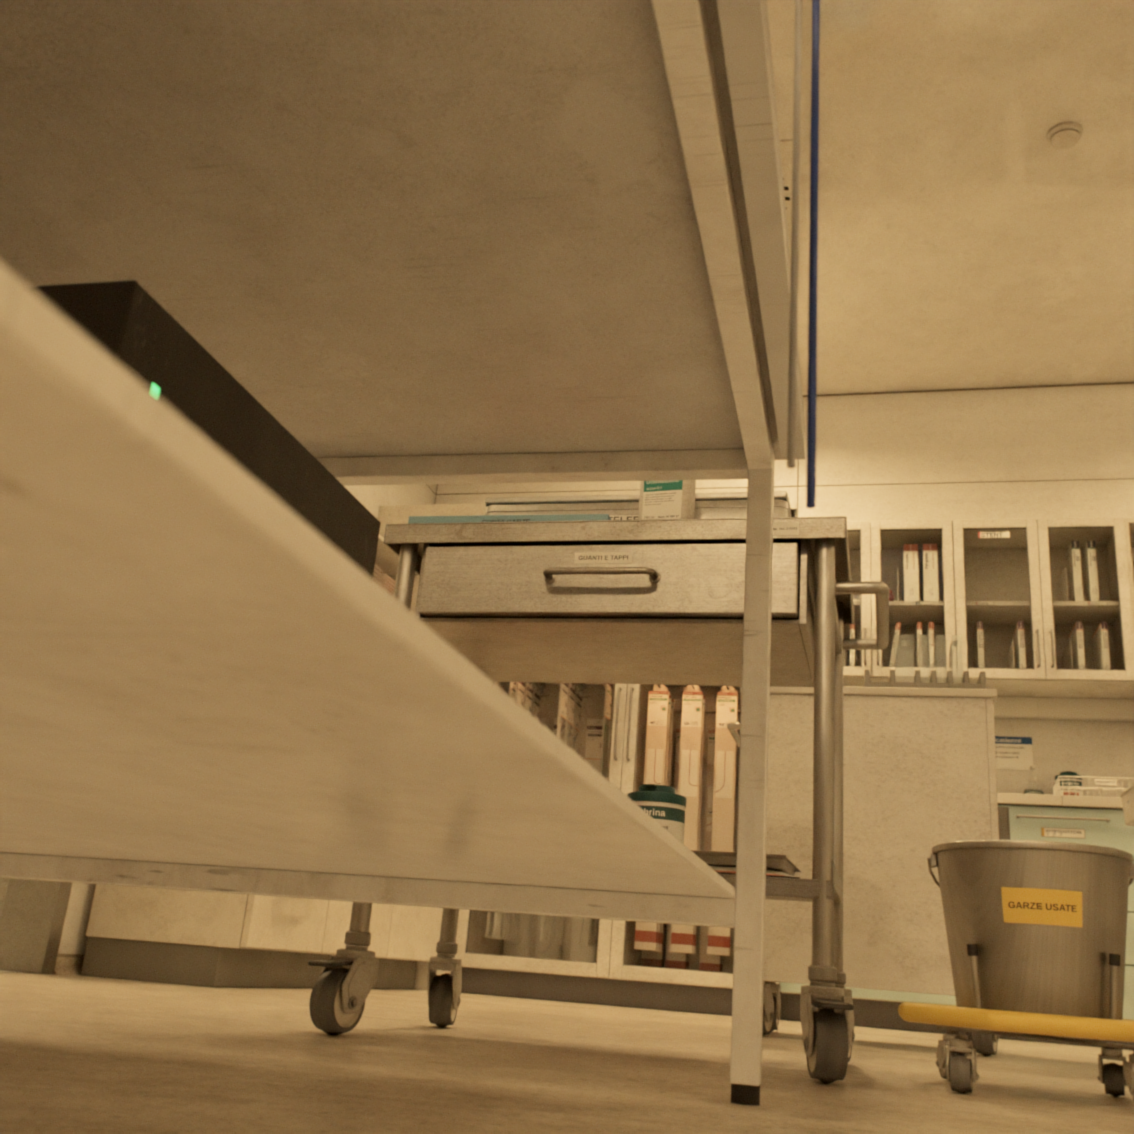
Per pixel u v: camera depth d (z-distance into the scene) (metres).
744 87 0.898
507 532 2.081
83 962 3.500
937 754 3.089
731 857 1.920
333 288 1.257
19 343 0.198
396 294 1.259
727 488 6.025
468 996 4.428
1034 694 5.232
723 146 0.967
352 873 1.457
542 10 0.870
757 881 1.365
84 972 3.488
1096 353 5.502
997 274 4.964
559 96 0.955
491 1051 1.773
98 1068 1.150
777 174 0.992
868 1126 1.175
